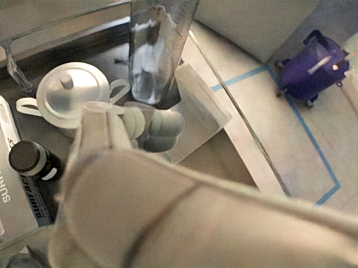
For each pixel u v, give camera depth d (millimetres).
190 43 1486
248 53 1569
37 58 337
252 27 1376
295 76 1357
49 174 280
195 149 364
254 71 1533
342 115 1614
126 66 385
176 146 339
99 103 87
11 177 251
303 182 1375
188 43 1483
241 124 1393
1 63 308
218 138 383
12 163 230
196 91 221
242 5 1280
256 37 1424
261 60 1563
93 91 286
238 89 1461
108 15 536
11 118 315
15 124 320
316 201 1358
